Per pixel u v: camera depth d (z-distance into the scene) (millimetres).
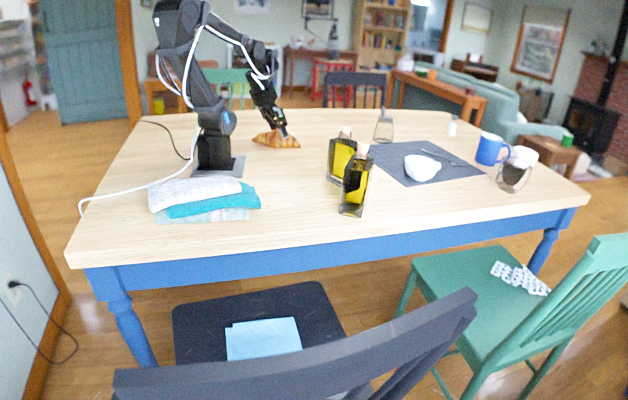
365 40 4725
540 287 903
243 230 623
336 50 4077
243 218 643
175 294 1414
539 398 1010
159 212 620
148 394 231
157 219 612
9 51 3217
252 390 256
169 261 639
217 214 632
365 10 4692
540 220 931
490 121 2344
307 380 267
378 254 790
